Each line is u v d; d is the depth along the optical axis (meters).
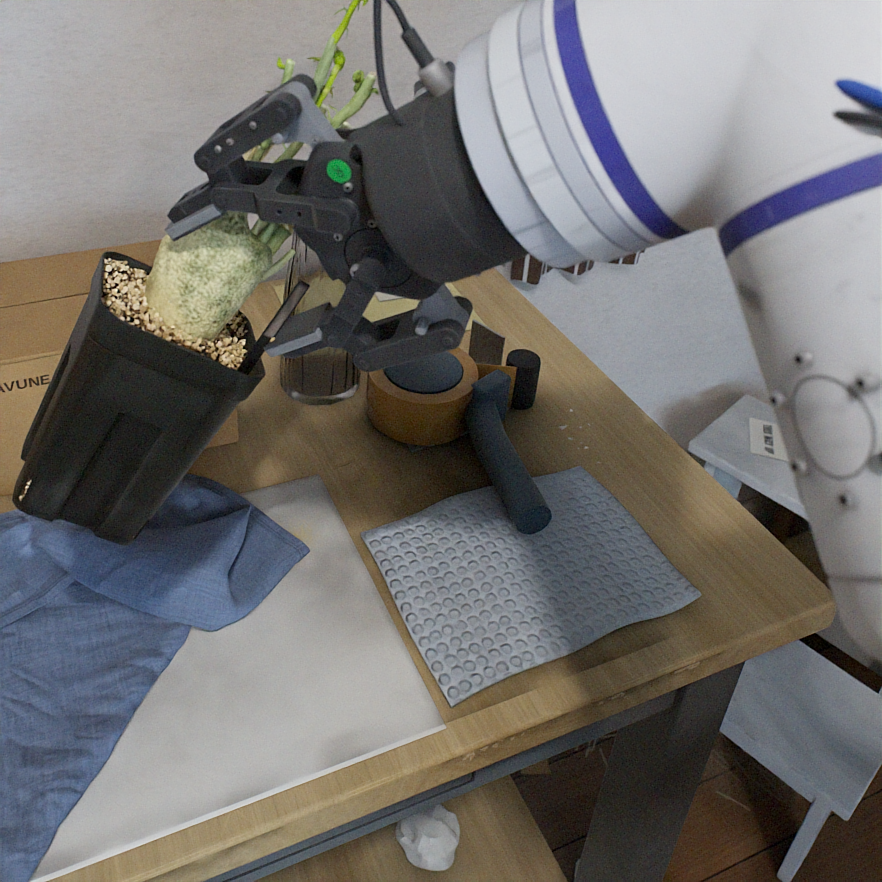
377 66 0.328
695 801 1.387
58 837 0.506
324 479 0.769
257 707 0.581
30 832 0.497
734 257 0.261
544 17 0.289
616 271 1.304
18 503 0.430
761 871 1.301
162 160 0.951
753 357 1.537
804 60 0.233
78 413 0.414
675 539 0.724
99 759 0.537
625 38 0.264
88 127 0.904
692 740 0.776
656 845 0.859
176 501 0.716
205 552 0.649
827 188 0.227
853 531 0.226
